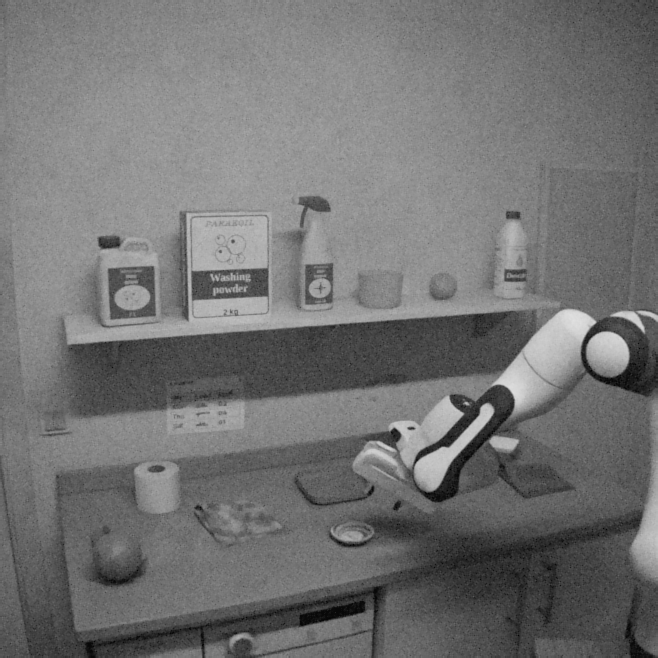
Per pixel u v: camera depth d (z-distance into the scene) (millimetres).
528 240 2197
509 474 1909
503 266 1997
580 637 1782
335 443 2052
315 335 1947
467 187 2079
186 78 1723
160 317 1646
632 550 1033
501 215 2142
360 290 1872
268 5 1759
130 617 1286
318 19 1814
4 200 1610
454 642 1610
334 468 1950
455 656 1622
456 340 2169
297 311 1802
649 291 2423
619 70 2208
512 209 2153
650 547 1001
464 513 1729
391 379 2111
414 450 1397
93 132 1667
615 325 1033
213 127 1773
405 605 1530
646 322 1063
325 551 1551
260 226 1681
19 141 1607
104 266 1570
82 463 1817
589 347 1055
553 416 2380
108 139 1684
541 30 2070
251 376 1946
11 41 1552
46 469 1784
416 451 1394
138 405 1844
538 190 2176
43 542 1816
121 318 1606
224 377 1914
